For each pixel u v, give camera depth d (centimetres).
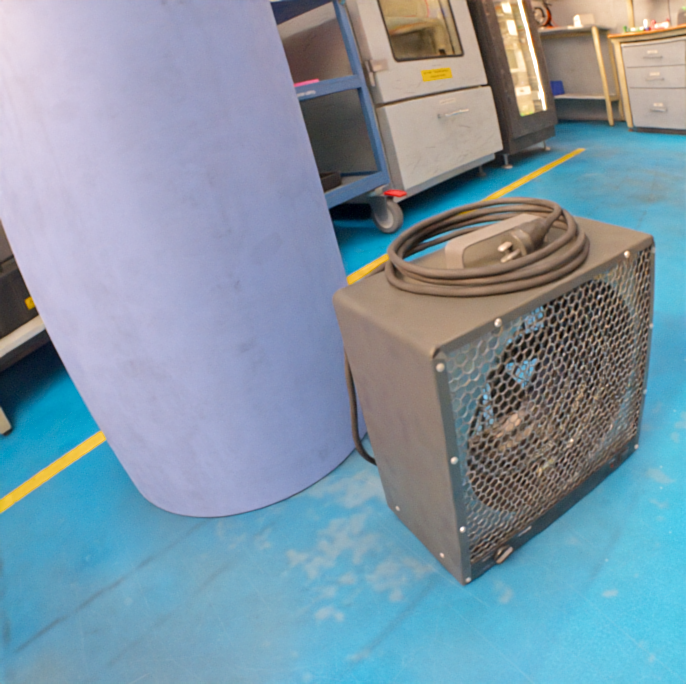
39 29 34.3
